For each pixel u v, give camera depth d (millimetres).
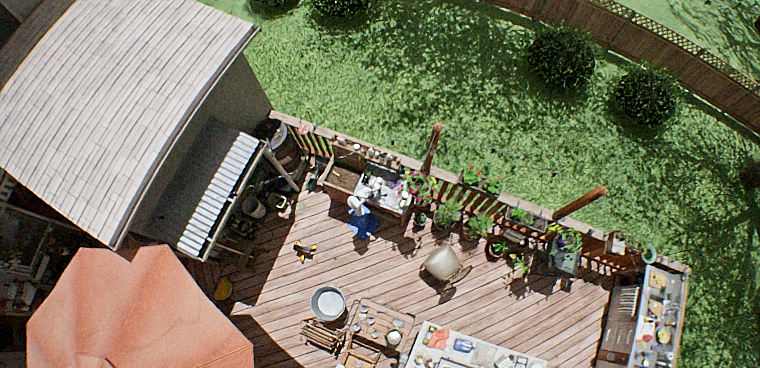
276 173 4997
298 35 7378
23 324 4086
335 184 4417
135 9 2846
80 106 2446
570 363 4196
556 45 5949
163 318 2278
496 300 4600
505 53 7182
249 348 2267
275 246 4898
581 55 5834
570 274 3951
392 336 3257
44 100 2320
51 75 2390
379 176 4392
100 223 2285
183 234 3105
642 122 6094
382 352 4331
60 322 2159
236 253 4392
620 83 6225
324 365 4247
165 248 2545
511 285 4680
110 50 2663
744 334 4560
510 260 4698
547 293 4619
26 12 2360
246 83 3839
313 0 7088
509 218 4087
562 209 3785
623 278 4558
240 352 2236
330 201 5179
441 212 4396
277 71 6955
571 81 6247
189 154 3289
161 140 2632
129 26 2786
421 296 4636
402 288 4680
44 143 2244
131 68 2692
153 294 2326
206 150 3385
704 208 5749
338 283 4701
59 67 2435
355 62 7046
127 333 2091
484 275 4744
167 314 2303
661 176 6042
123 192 2424
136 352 2068
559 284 4666
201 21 3028
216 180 3362
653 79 5593
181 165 3218
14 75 2238
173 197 3152
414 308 4571
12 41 2281
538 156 6156
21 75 2270
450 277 4195
